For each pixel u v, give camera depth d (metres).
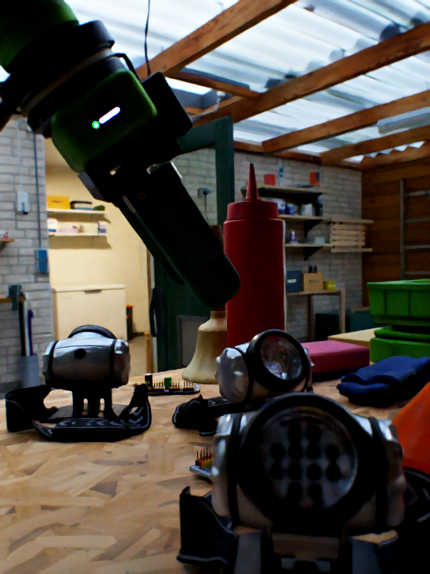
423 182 5.211
